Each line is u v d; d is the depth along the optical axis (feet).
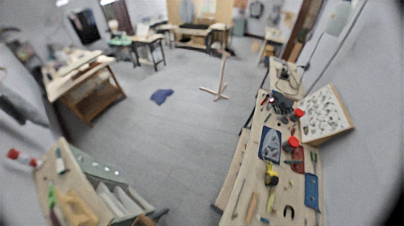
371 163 0.738
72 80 4.331
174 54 11.916
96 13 9.386
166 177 4.091
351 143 1.168
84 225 1.037
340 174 1.148
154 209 3.010
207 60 10.619
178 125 5.816
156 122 5.982
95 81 5.677
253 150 2.091
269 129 2.376
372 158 0.749
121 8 12.067
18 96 1.839
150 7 14.911
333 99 1.766
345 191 0.930
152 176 4.086
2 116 1.547
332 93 1.848
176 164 4.442
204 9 10.114
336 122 1.495
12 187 0.860
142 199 3.237
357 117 1.190
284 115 2.621
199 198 3.498
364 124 1.027
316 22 3.086
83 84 5.563
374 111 0.903
